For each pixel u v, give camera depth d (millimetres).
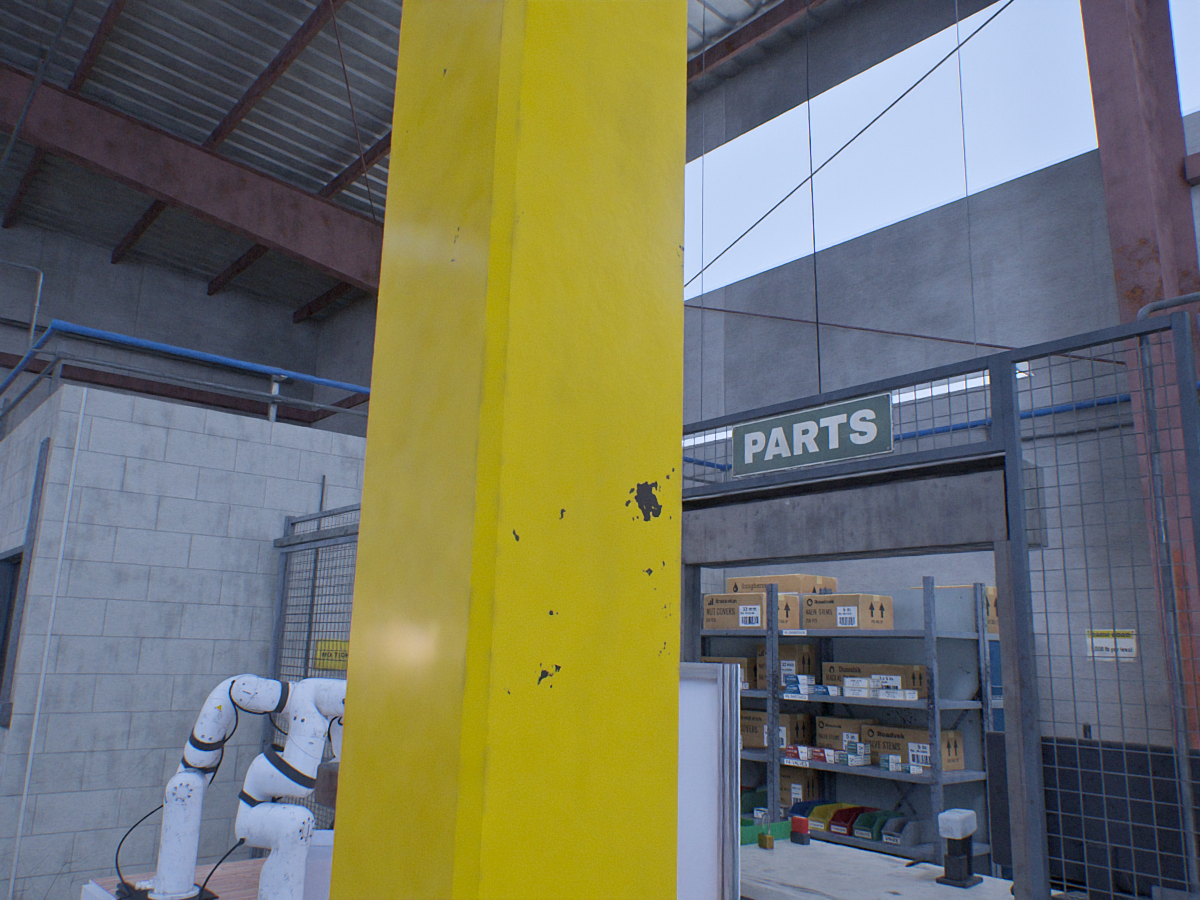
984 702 4425
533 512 330
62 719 4987
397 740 336
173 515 5495
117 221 13738
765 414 2970
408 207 399
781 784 5082
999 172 6934
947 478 2503
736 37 8729
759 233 8723
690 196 9552
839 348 7881
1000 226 6925
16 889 4753
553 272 351
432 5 412
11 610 5968
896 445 7312
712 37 8943
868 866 2771
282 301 16158
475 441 327
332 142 11269
